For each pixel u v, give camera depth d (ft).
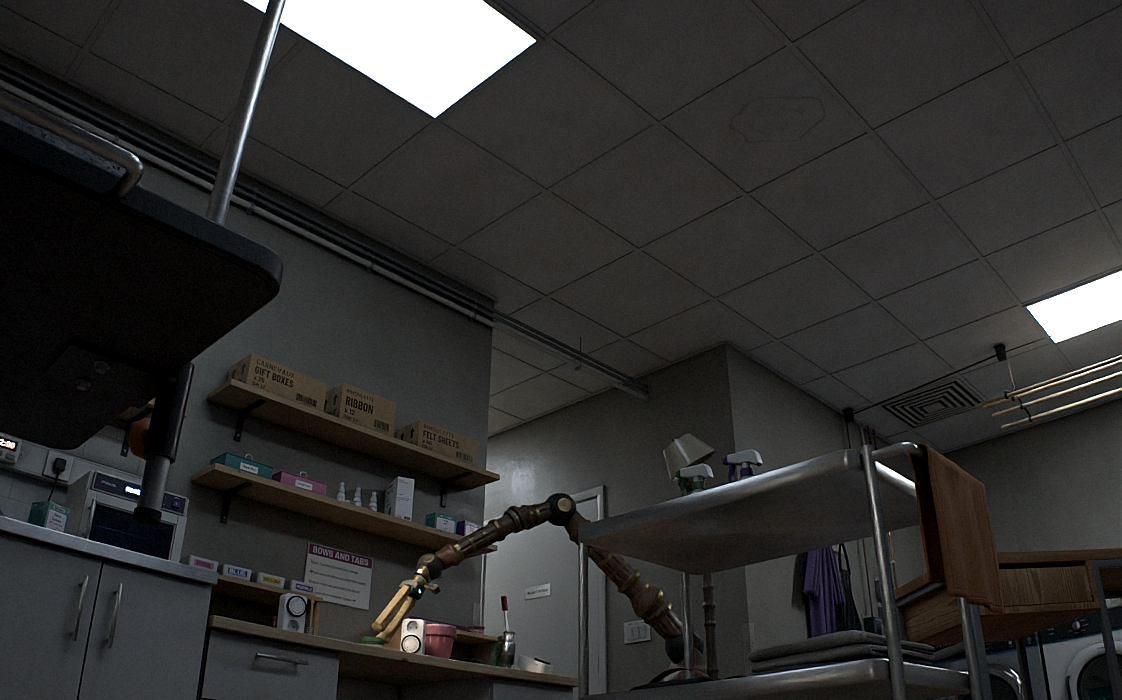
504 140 11.335
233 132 3.561
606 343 16.100
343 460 11.476
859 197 12.223
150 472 2.812
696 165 11.715
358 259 12.739
